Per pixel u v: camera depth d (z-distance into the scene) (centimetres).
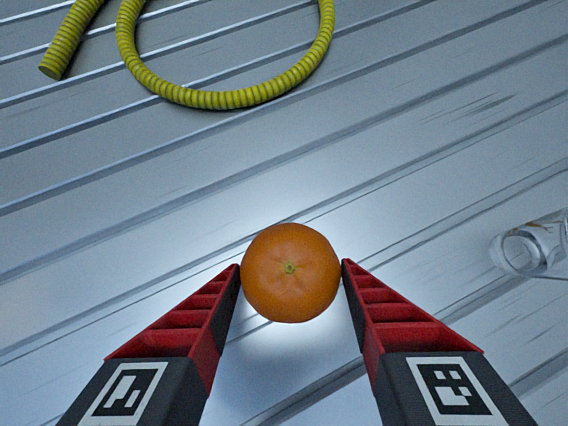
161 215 19.5
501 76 22.3
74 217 18.2
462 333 15.8
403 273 16.9
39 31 24.1
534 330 15.8
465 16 24.6
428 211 18.3
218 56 23.1
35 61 22.9
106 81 22.2
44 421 14.4
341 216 18.2
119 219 18.2
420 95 21.7
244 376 15.1
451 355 7.5
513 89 21.8
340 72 22.5
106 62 22.9
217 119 20.9
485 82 22.1
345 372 16.2
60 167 19.5
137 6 23.8
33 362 15.4
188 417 7.8
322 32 21.9
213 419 14.4
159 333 9.4
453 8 25.0
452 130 20.5
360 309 9.9
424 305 16.3
